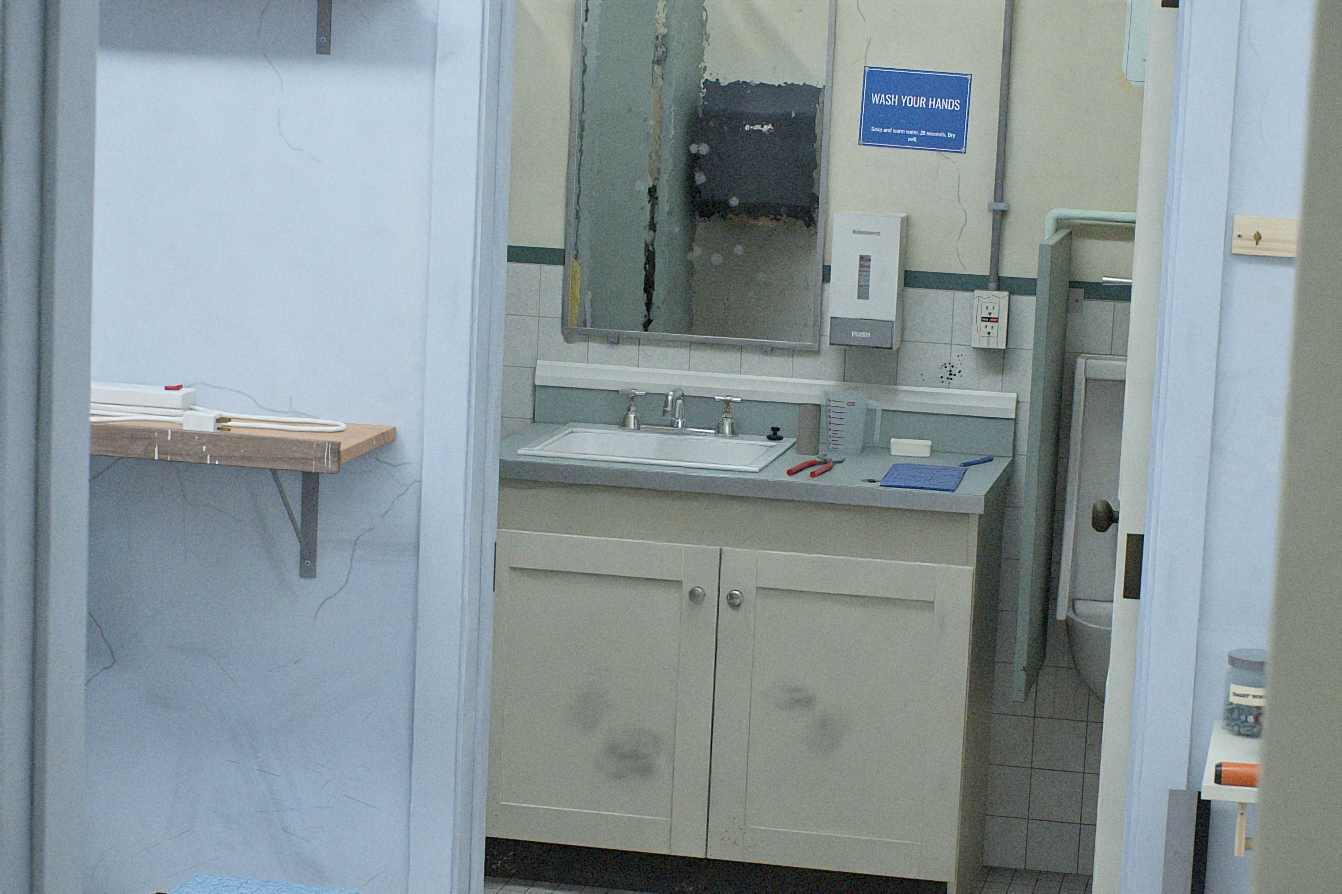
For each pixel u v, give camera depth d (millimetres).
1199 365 4190
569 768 6330
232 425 4349
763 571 6191
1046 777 6662
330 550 4477
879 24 6529
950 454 6574
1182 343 4191
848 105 6563
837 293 6507
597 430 6627
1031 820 6681
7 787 2180
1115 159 6469
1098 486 6532
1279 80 4135
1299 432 1057
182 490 4509
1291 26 4123
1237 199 4165
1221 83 4137
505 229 4456
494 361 4457
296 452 4191
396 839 4513
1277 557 1064
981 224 6540
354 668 4492
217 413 4286
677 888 6393
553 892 6377
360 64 4377
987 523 6288
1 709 2164
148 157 4455
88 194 2246
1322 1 1037
